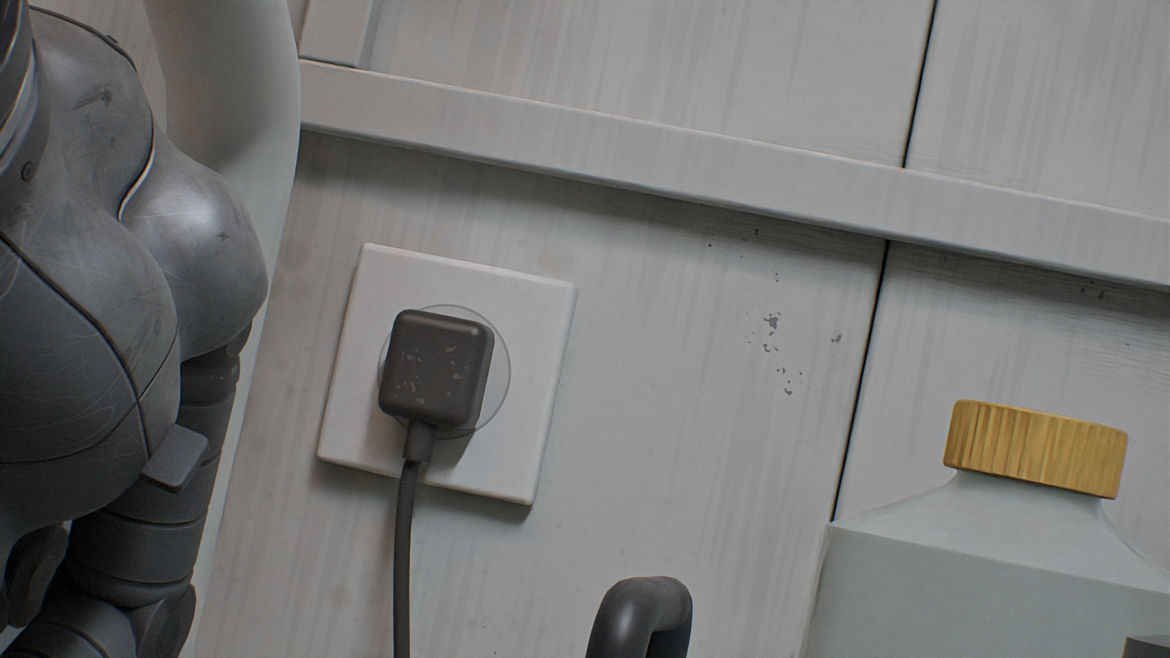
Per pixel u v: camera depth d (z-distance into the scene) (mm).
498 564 1023
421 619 1026
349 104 1029
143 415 572
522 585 1021
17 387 545
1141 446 988
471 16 1043
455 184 1038
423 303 1024
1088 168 1000
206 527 849
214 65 814
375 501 1033
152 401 574
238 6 796
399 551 1000
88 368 550
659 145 1009
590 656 643
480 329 997
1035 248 983
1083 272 981
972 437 784
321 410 1039
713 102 1025
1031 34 1008
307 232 1046
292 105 849
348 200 1045
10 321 542
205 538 850
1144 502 986
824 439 1007
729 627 1007
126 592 646
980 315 1002
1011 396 998
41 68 539
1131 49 1001
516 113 1019
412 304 1025
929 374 1003
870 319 1012
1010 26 1010
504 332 1018
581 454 1022
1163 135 997
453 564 1026
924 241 991
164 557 646
